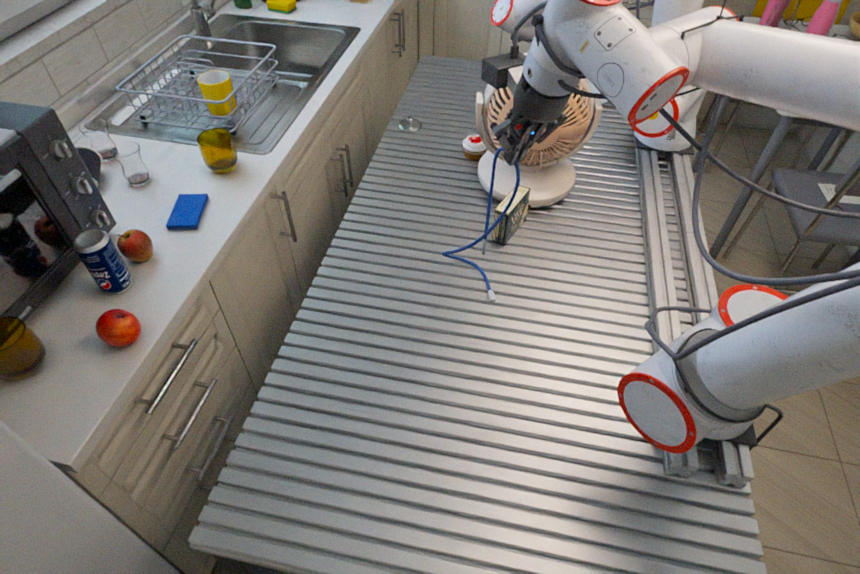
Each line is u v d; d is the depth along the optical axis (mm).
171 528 1187
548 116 753
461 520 798
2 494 673
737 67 587
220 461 1375
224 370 1303
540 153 1181
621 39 591
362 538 791
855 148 2496
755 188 693
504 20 1333
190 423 1112
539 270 1146
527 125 790
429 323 1047
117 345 927
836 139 2664
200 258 1097
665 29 607
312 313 1062
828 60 524
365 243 1199
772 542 1590
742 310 737
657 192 1264
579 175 1374
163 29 1723
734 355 577
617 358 995
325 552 778
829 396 1924
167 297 1026
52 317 991
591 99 1153
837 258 2398
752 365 556
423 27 2618
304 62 1952
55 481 755
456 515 814
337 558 773
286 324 1636
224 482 836
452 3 2513
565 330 1038
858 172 1571
